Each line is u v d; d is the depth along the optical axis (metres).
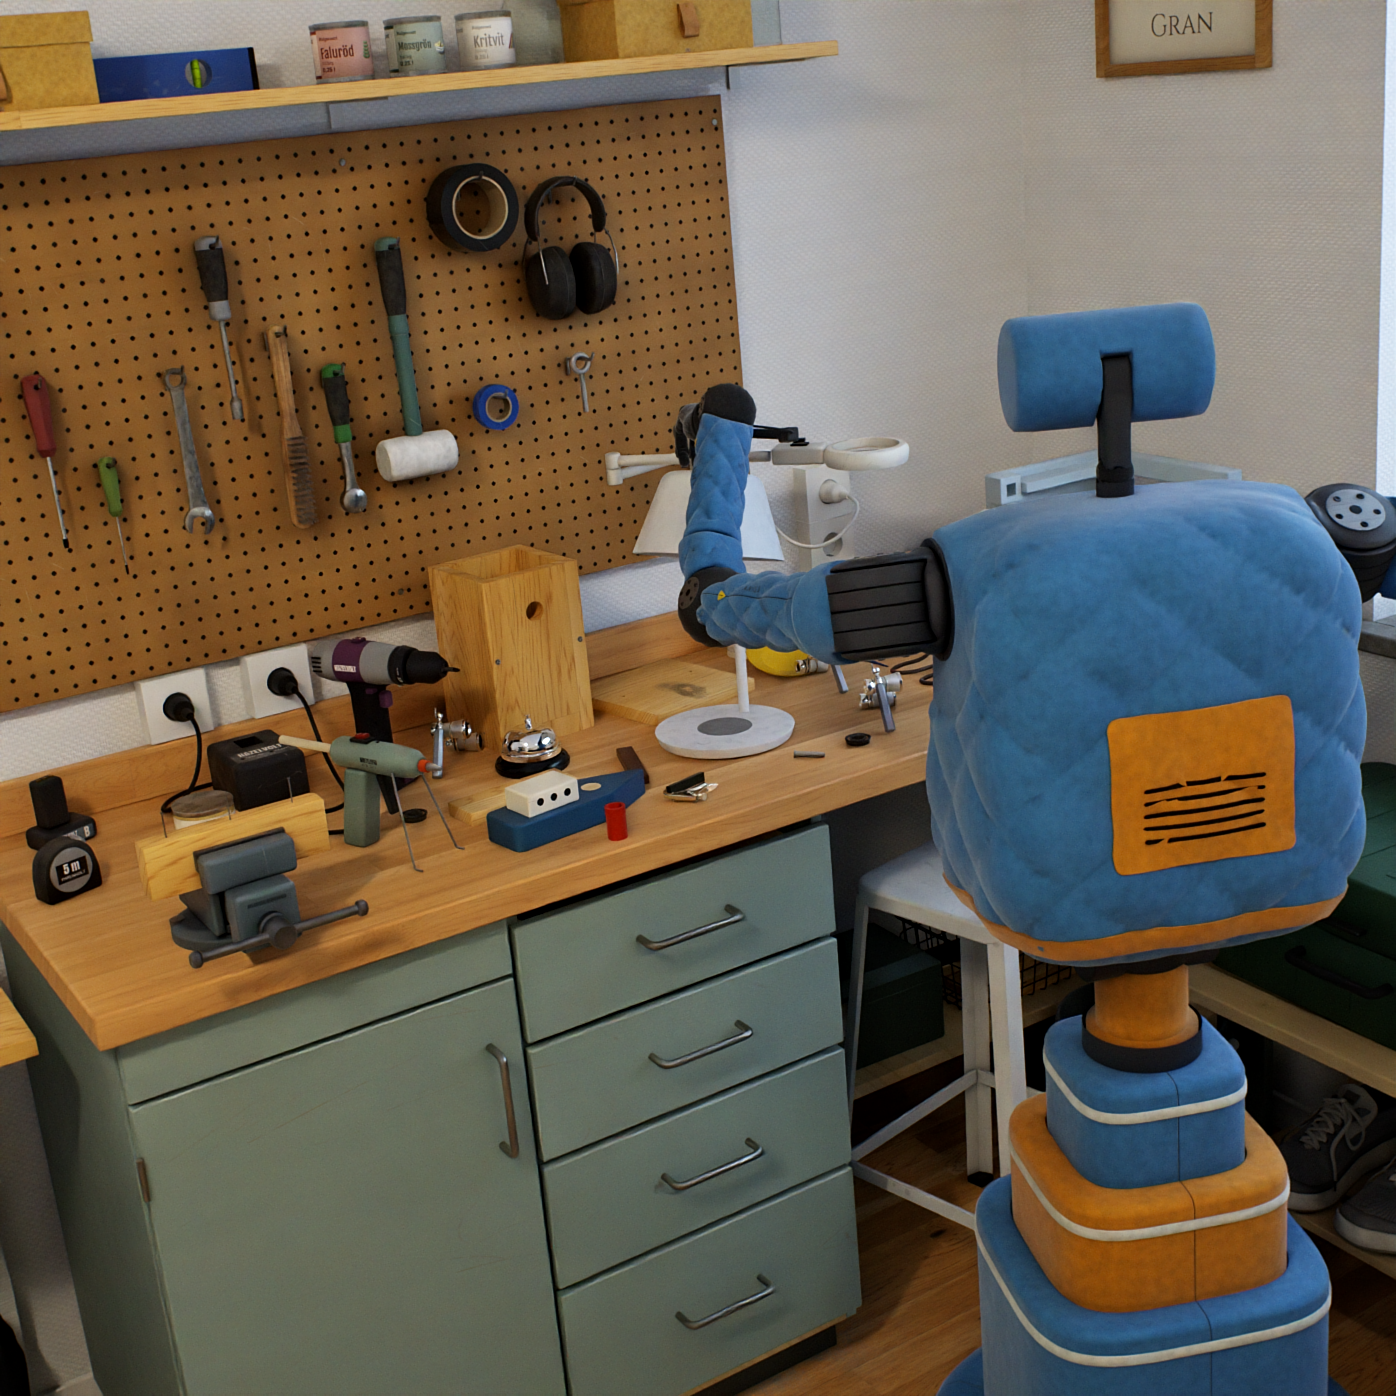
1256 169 2.761
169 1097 2.037
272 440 2.552
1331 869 1.892
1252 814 1.847
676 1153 2.424
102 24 2.350
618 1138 2.375
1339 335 2.705
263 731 2.558
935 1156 3.176
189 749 2.571
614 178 2.740
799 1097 2.515
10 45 2.101
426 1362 2.286
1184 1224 2.007
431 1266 2.260
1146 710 1.809
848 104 2.957
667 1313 2.473
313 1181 2.150
